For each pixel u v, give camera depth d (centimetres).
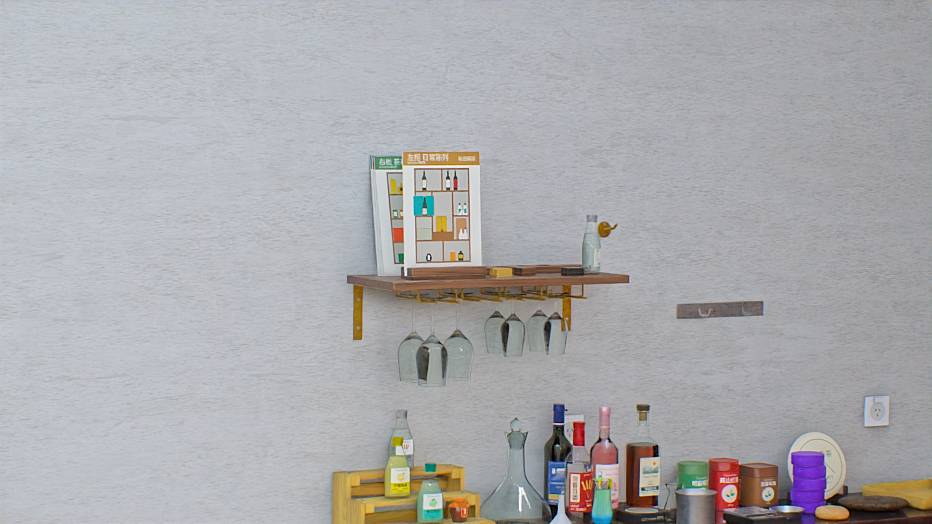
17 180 550.4
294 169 583.7
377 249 591.0
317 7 584.0
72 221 557.3
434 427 606.9
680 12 635.0
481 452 613.9
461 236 585.9
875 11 666.0
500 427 616.2
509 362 616.3
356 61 590.0
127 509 568.3
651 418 638.4
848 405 670.0
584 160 623.4
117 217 562.6
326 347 590.9
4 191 549.0
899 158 673.3
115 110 560.7
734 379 650.7
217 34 571.9
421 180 580.5
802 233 658.7
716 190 644.0
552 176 619.1
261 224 580.4
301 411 588.7
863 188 667.8
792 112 654.5
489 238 611.2
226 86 573.8
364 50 590.9
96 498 564.4
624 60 627.5
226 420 579.2
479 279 583.0
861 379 671.6
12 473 554.1
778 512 625.3
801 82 655.4
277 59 579.8
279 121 581.0
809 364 662.6
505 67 610.4
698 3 637.5
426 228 581.2
